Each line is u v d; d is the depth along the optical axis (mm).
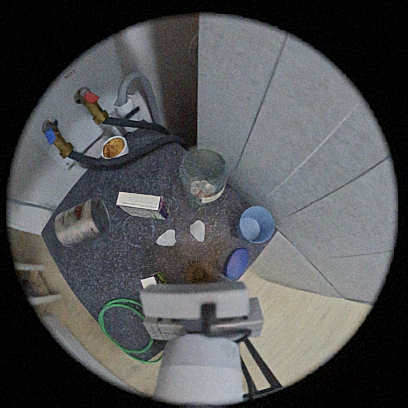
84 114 292
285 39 81
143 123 342
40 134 217
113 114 352
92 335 994
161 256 345
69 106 240
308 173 203
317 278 416
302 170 209
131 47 243
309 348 994
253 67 136
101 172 389
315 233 284
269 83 141
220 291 129
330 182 180
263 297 1146
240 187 391
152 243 351
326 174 177
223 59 149
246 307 124
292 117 156
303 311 1106
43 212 366
